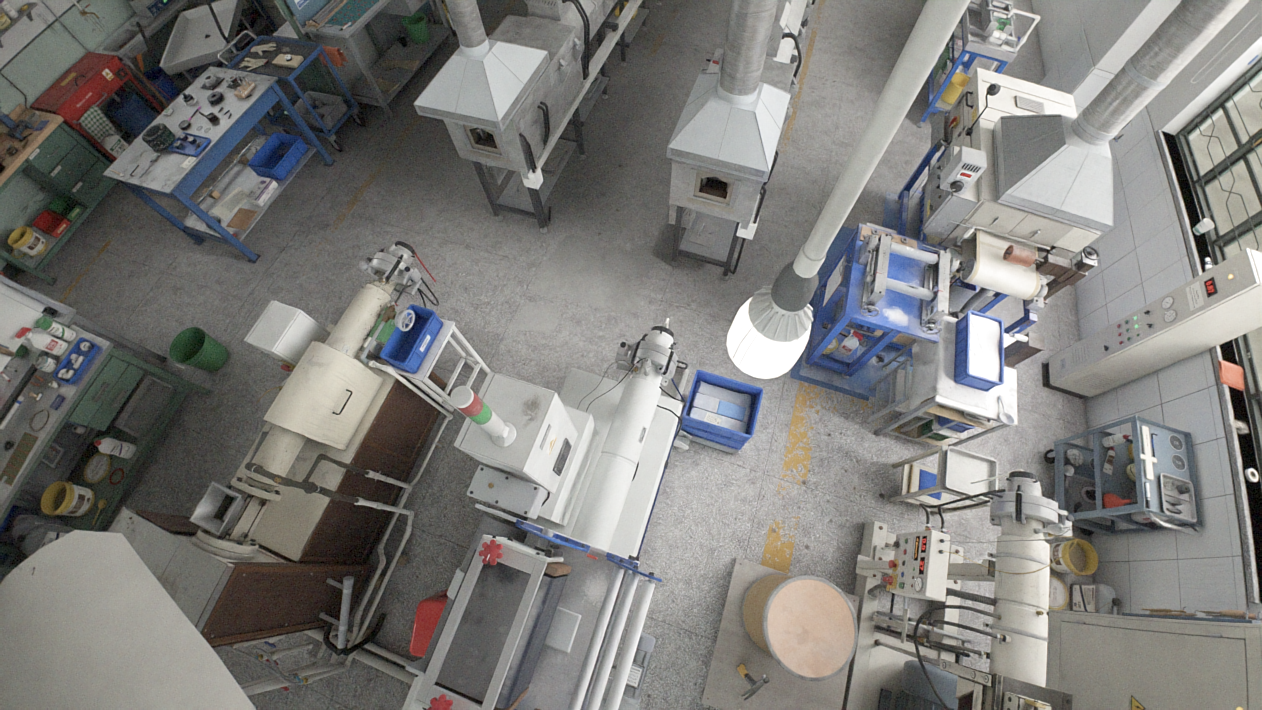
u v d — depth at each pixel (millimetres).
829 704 2306
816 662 1927
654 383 2073
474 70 2466
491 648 891
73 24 3353
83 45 3473
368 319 2250
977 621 2573
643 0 4529
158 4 3721
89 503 2549
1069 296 3500
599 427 2227
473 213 3760
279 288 3458
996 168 2386
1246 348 2236
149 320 3338
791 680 2352
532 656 973
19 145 3038
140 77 3750
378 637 2517
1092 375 2862
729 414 2664
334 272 3519
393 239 3650
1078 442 3014
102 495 2600
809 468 2939
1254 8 2335
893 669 2362
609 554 1181
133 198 3866
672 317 3377
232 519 1801
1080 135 2072
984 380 2289
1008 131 2391
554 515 1742
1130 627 2011
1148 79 1739
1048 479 2911
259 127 3831
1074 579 2658
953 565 2185
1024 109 2633
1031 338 2254
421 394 2576
